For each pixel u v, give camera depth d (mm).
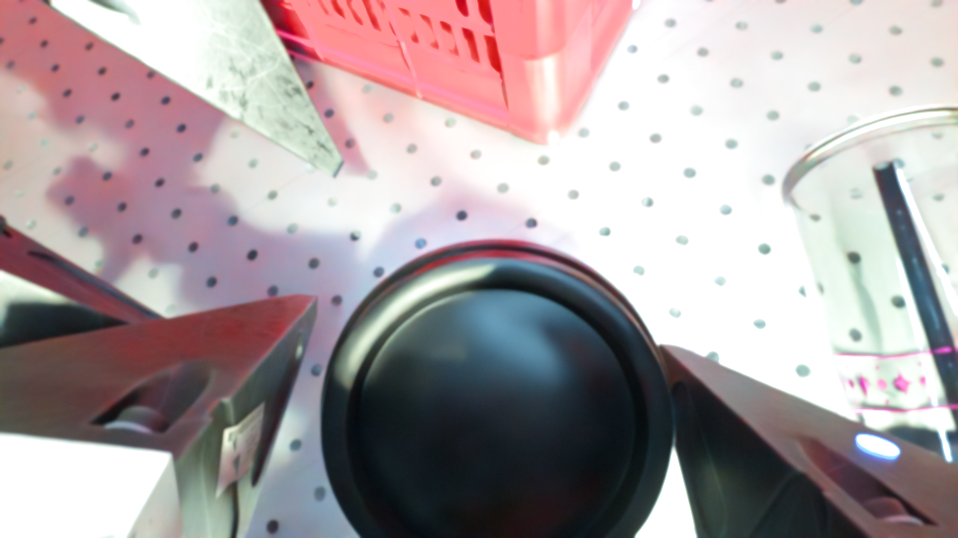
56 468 53
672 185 293
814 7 313
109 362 76
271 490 276
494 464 101
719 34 317
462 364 101
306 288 307
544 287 99
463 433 101
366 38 308
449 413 101
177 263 325
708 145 297
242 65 108
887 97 290
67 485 52
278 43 110
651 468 100
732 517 89
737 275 274
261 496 276
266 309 106
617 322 98
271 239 320
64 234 344
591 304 98
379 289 107
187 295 318
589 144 308
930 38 297
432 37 337
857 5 315
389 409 103
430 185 316
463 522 103
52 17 406
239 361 82
